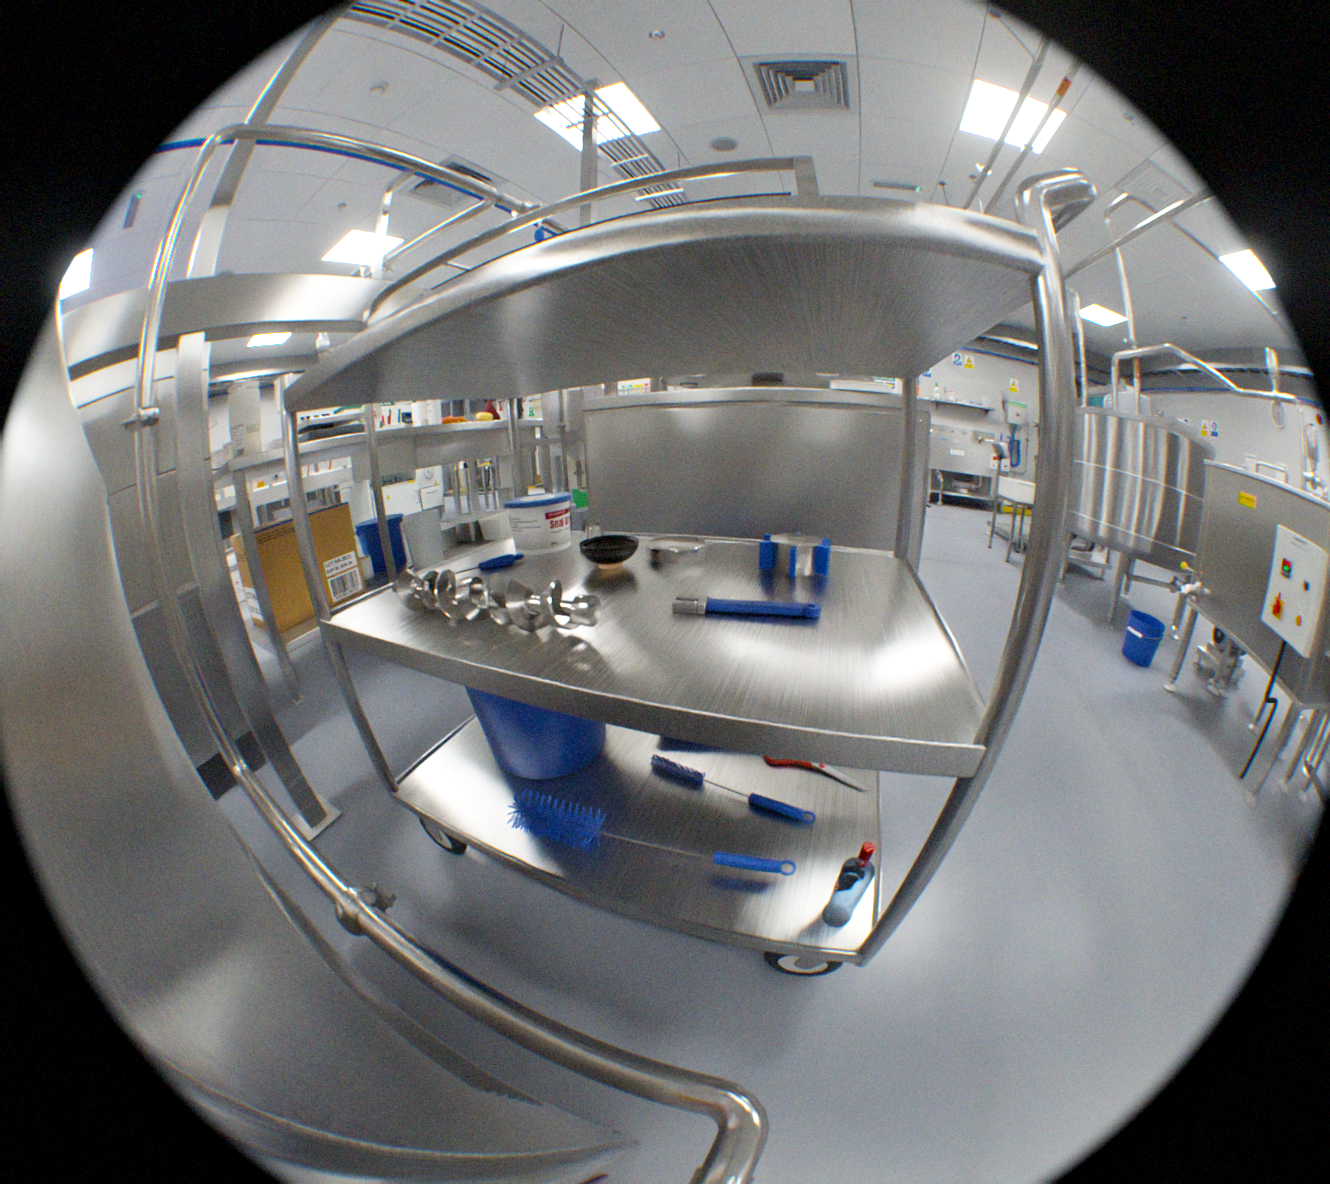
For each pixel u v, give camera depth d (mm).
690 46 690
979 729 245
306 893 526
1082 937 344
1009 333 4014
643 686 356
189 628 619
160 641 527
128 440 342
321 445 1115
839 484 1007
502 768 725
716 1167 105
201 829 120
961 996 364
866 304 264
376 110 658
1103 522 1341
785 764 720
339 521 1415
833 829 572
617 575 638
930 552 2667
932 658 370
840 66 688
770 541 622
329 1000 95
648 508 1217
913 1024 350
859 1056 327
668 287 261
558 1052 202
